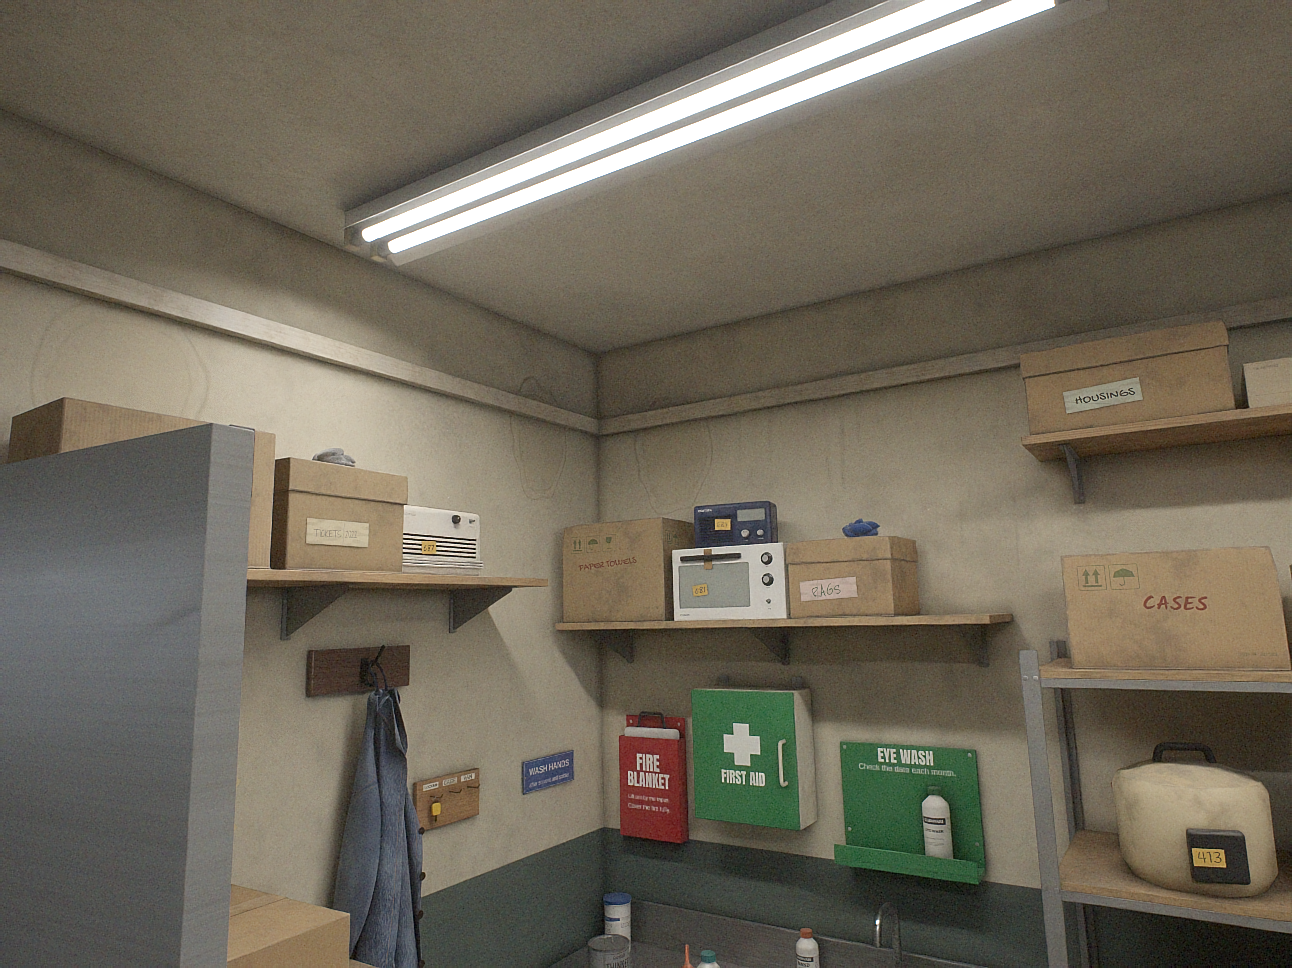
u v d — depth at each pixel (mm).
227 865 660
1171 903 1510
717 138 1504
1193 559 1605
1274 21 1342
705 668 2578
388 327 2177
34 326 1489
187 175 1718
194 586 669
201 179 1735
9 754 763
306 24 1293
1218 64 1446
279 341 1868
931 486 2271
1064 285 2149
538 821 2453
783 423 2535
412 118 1542
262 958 1267
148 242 1676
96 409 1327
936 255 2203
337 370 2027
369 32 1314
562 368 2791
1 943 730
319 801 1861
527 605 2515
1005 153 1714
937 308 2321
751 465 2577
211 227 1793
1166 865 1542
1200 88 1513
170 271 1707
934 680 2205
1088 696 2008
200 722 651
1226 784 1533
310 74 1411
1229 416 1689
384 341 2160
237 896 1507
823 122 1588
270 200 1828
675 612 2350
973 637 2073
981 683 2142
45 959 697
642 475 2794
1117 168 1784
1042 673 1669
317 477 1654
